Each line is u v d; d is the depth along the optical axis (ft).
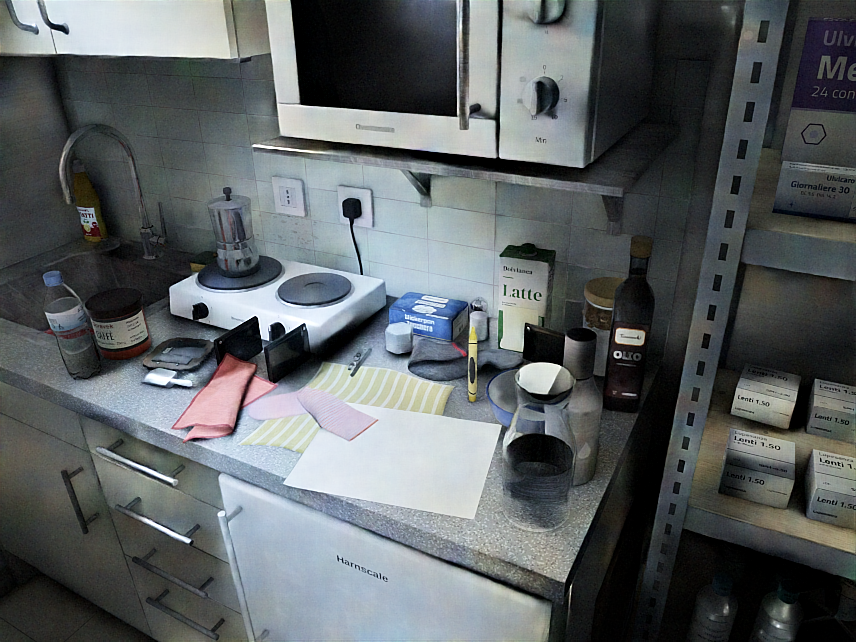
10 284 5.386
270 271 4.748
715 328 2.576
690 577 4.244
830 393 3.431
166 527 4.056
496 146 2.764
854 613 3.869
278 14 2.973
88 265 5.920
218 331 4.531
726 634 3.529
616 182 2.622
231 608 4.361
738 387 3.501
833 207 2.390
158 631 5.132
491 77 2.642
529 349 4.064
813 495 2.836
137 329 4.206
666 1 3.327
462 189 4.302
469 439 3.437
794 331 3.721
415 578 3.063
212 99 4.962
